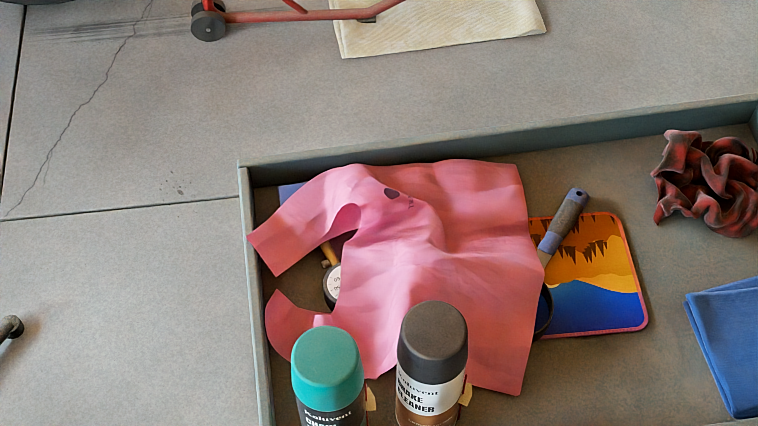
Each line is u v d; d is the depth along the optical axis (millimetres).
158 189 2110
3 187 2118
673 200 1085
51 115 2238
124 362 1868
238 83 2291
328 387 777
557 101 2247
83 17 2427
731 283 1046
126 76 2308
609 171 1148
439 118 2221
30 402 1821
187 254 2011
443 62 2324
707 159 1106
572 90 2267
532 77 2292
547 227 1098
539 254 1060
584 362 1003
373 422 967
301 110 2239
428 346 795
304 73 2308
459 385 863
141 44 2370
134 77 2306
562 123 1128
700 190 1112
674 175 1118
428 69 2311
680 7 2426
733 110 1157
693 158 1109
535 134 1134
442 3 2434
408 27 2386
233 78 2300
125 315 1928
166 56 2345
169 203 2096
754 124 1165
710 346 996
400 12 2419
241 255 2008
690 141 1108
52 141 2193
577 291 1049
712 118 1165
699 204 1078
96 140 2193
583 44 2354
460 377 846
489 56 2334
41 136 2202
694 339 1017
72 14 2434
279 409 976
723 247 1083
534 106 2239
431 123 2212
